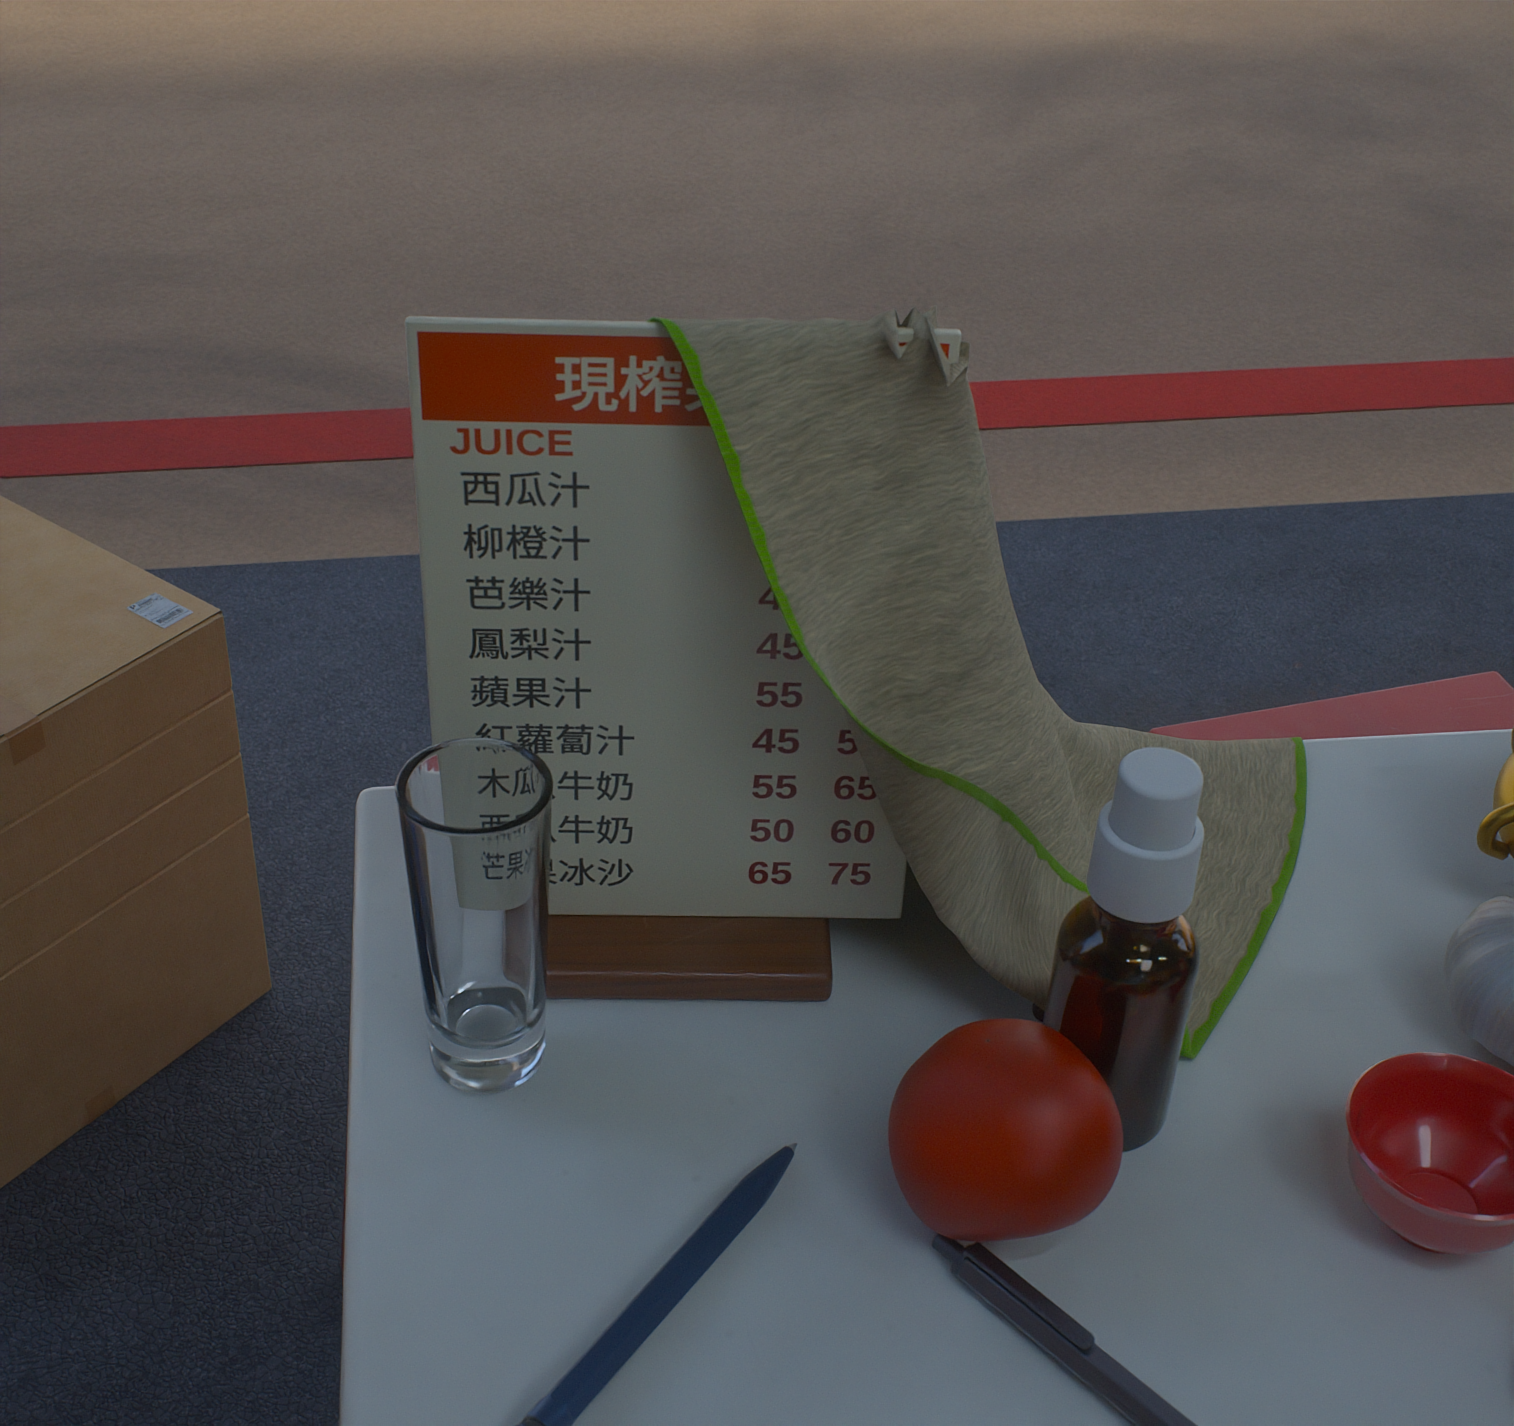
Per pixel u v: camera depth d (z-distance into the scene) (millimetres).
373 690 2018
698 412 585
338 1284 1475
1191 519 2321
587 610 622
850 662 608
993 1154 571
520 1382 565
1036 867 674
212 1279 1474
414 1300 584
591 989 674
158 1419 1385
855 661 609
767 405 573
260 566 2178
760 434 574
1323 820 764
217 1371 1415
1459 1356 583
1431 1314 594
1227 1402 568
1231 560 2258
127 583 1511
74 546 1546
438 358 573
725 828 671
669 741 651
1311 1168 634
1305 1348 583
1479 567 2266
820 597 592
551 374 577
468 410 583
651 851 676
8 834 1402
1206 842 750
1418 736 807
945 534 605
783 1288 592
